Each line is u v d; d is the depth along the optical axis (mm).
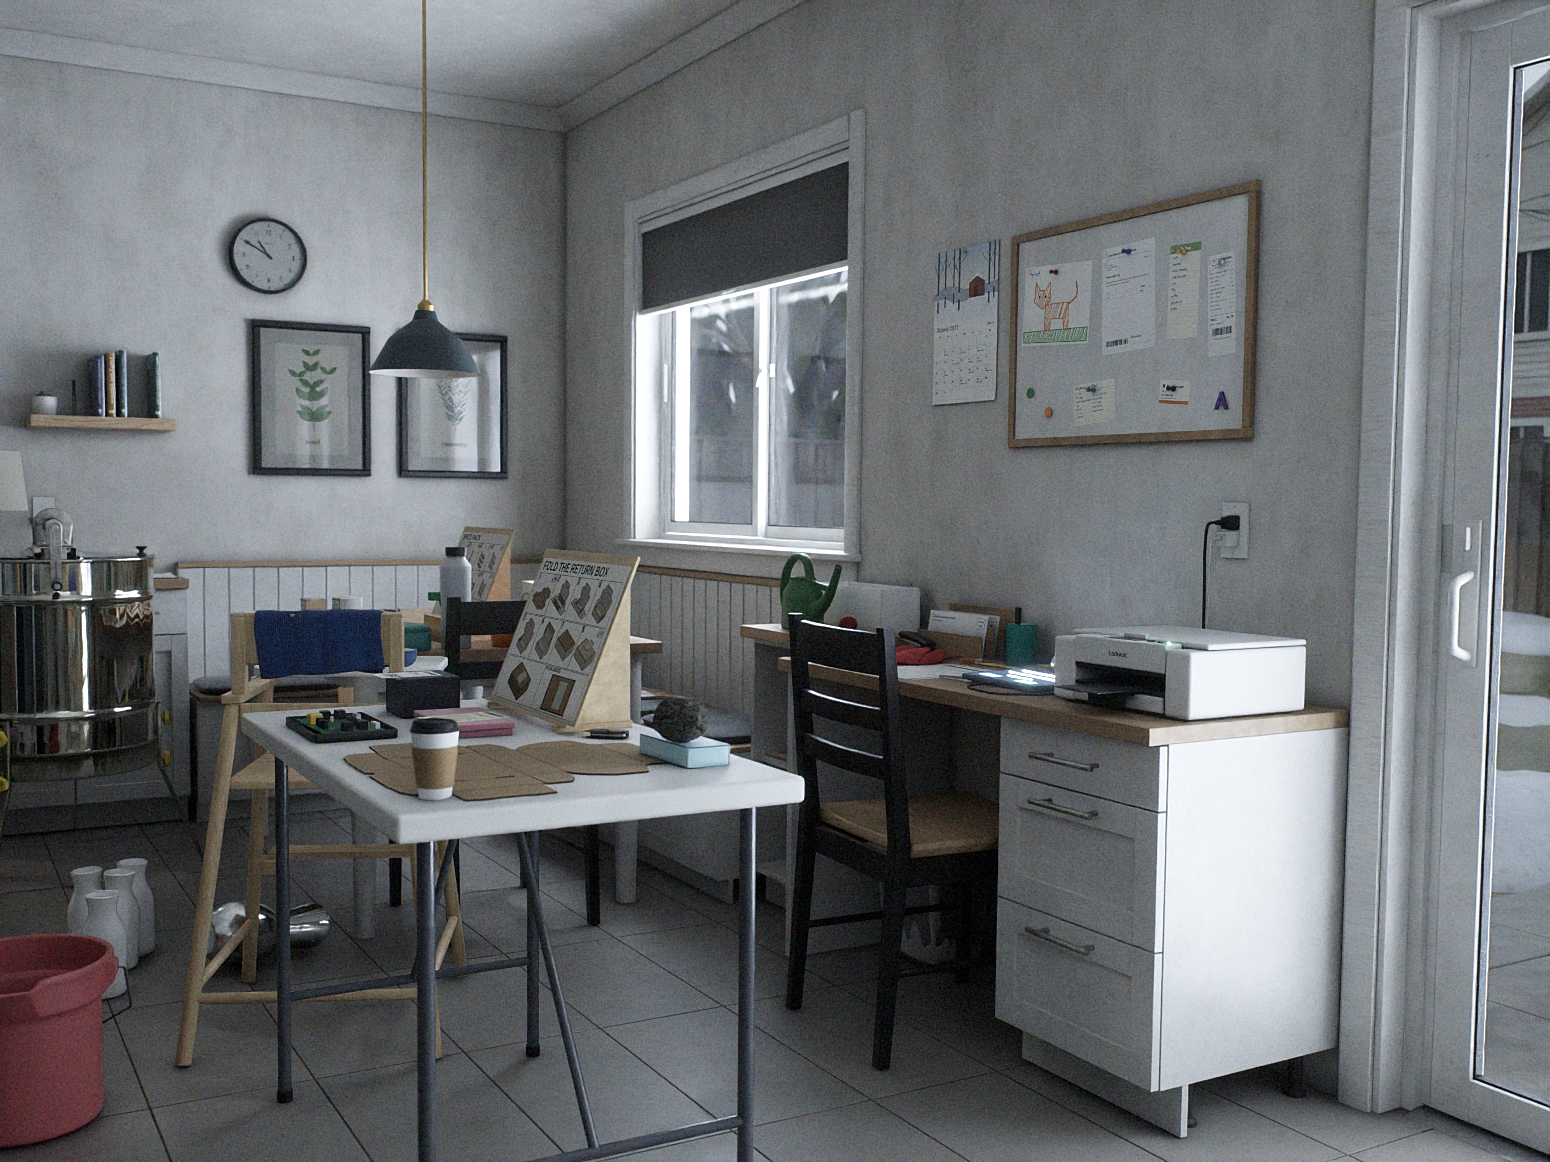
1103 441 3453
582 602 2791
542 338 6244
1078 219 3532
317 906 3823
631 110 5670
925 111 4048
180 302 5541
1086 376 3510
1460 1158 2671
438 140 5979
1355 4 2849
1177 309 3253
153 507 5537
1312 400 2956
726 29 4957
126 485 5487
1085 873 2846
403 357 4476
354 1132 2733
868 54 4279
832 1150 2677
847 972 3689
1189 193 3226
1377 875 2842
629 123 5688
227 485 5661
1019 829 3011
